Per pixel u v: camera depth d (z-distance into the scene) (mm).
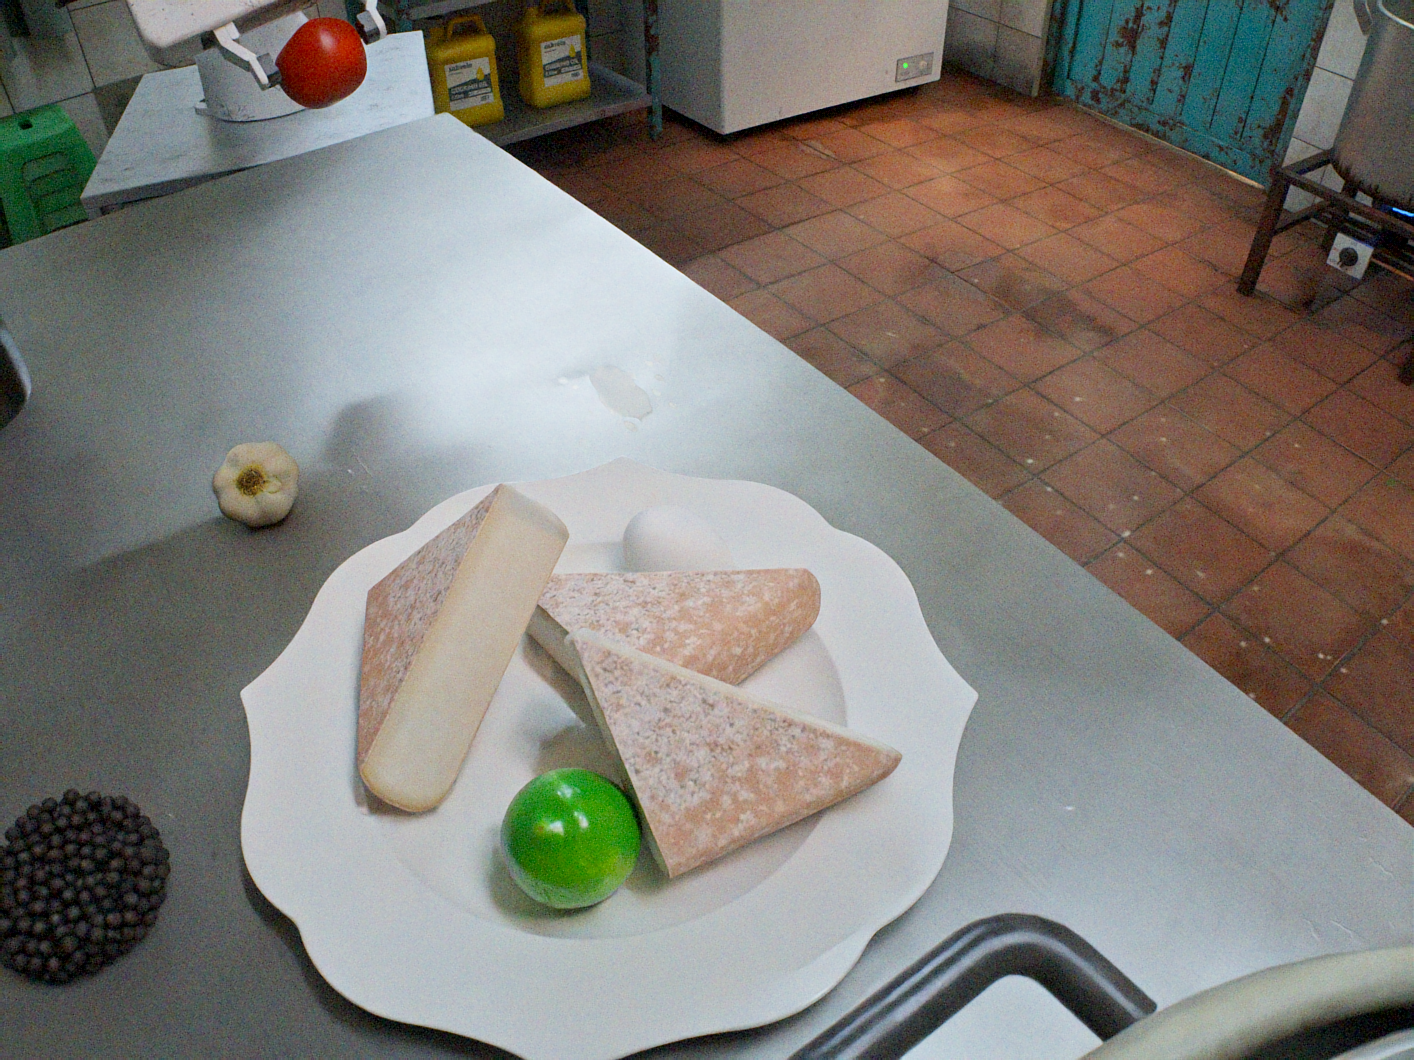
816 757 389
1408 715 1410
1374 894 392
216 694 474
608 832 363
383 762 403
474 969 362
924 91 3207
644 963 366
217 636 501
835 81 2919
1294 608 1569
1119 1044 194
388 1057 353
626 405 636
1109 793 434
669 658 428
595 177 2713
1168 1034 186
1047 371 2046
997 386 2005
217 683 479
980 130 2970
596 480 555
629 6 2892
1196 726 459
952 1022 363
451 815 420
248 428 626
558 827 358
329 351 687
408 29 2273
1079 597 519
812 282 2293
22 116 2110
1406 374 2022
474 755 441
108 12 2202
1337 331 2184
